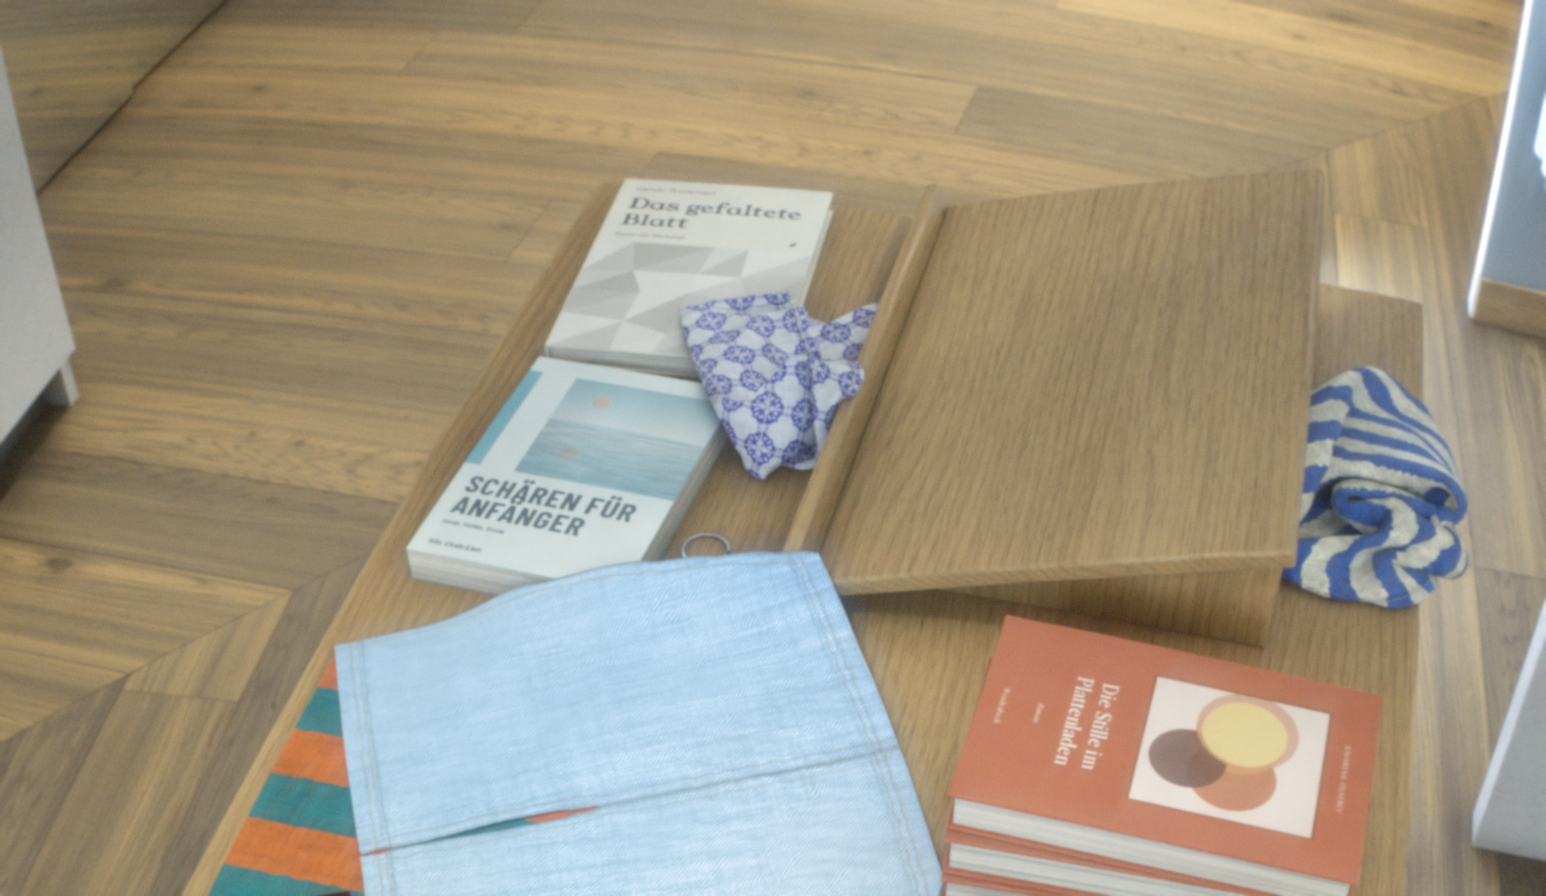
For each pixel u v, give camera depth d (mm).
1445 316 2735
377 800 1142
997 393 1294
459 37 3306
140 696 2265
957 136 3032
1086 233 1403
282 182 2996
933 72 3177
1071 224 1418
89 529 2461
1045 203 1451
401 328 2713
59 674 2293
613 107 3108
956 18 3316
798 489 1314
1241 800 993
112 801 2163
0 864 2108
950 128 3049
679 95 3130
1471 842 2106
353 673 1208
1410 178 2990
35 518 2481
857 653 1207
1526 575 2379
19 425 2574
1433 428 1359
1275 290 1283
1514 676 2266
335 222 2906
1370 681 1202
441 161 3012
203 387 2645
